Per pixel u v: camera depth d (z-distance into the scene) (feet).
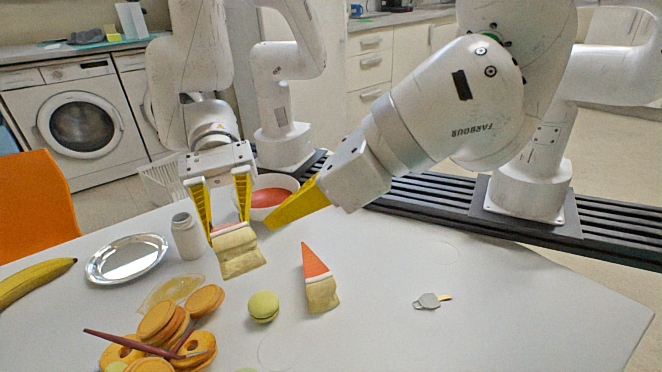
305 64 2.266
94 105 7.307
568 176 1.928
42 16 7.764
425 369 1.434
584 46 1.631
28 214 3.295
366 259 2.016
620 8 9.014
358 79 8.444
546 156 1.870
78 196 7.710
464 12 0.924
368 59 8.319
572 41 0.958
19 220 3.282
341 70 7.732
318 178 1.025
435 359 1.469
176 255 2.147
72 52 6.615
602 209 2.103
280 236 2.248
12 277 1.893
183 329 1.556
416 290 1.795
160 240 2.221
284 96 2.541
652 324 4.200
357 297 1.778
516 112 0.849
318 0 6.737
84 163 7.680
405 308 1.702
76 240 2.344
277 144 2.618
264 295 1.684
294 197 1.159
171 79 1.630
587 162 7.696
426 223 2.277
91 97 7.181
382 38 8.271
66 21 8.032
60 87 6.933
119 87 7.536
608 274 4.900
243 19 6.769
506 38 0.916
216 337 1.624
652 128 9.033
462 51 0.817
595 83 1.583
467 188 2.420
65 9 7.946
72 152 7.344
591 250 1.902
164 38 1.623
